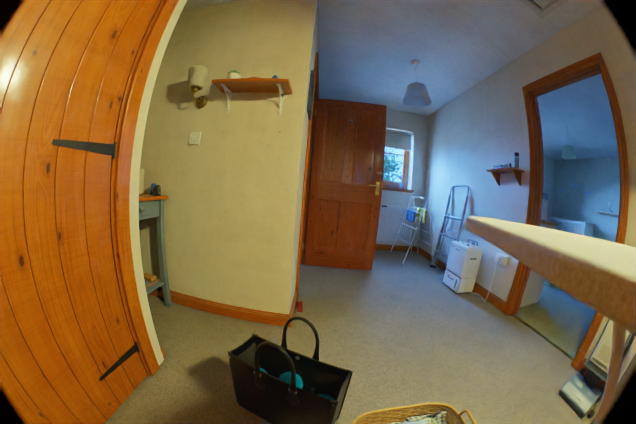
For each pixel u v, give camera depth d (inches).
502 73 53.46
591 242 4.28
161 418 17.18
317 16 50.04
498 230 8.54
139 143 25.69
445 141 107.91
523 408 14.64
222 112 47.55
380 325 53.85
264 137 47.84
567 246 3.66
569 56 18.59
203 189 49.54
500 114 60.41
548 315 41.41
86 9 6.78
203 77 41.99
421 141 131.66
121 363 19.21
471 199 83.78
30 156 7.78
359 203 96.16
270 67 46.03
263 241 50.16
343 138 94.15
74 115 12.76
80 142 14.73
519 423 11.88
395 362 38.40
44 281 9.75
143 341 25.30
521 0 17.97
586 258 2.35
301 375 26.13
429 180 128.67
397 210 133.71
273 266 50.67
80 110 13.45
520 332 38.80
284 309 51.72
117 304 21.72
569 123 58.67
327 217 97.95
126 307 23.50
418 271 98.94
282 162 48.26
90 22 8.69
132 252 26.14
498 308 55.41
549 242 4.35
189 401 22.91
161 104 47.74
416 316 57.78
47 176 10.64
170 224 50.82
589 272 2.05
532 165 46.33
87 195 17.17
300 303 62.88
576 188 96.42
